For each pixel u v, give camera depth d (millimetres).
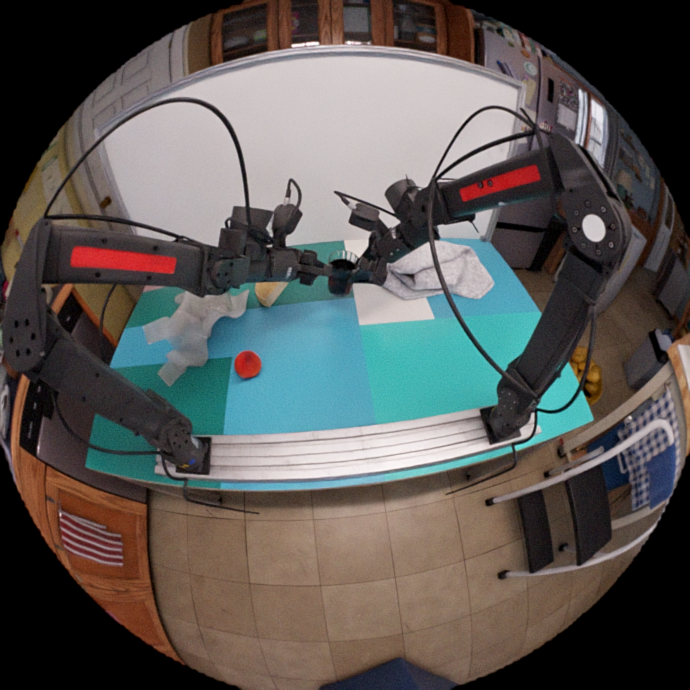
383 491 1053
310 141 565
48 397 471
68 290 584
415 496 1030
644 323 1598
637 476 467
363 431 436
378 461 411
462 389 518
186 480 359
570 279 203
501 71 671
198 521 942
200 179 592
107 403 204
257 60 343
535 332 274
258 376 548
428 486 1053
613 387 1244
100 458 412
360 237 833
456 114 504
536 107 806
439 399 508
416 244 440
